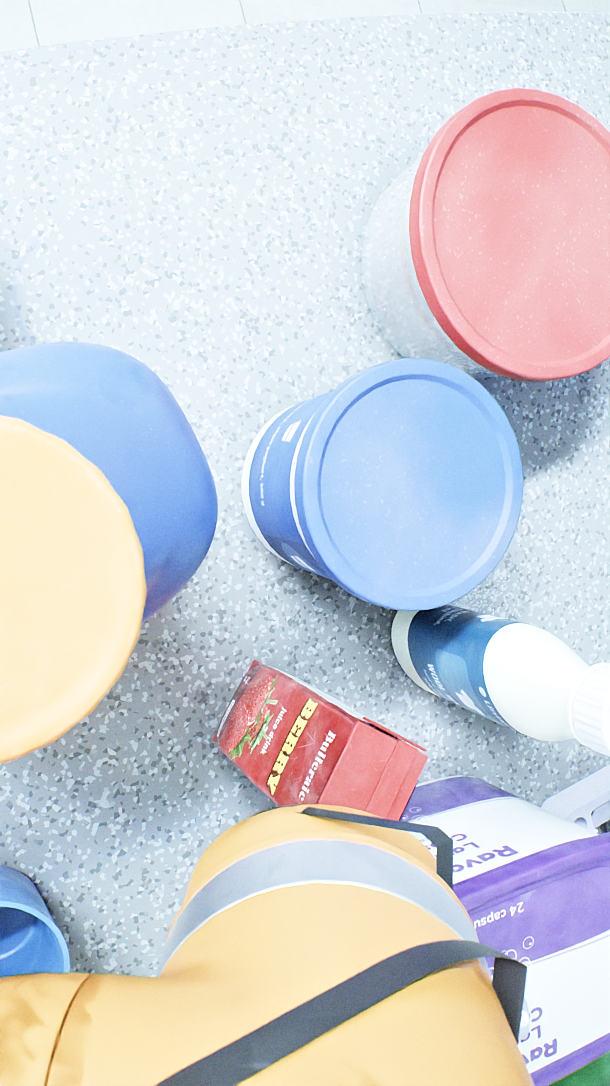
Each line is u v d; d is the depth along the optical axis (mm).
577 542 488
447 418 339
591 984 359
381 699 445
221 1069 118
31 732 137
